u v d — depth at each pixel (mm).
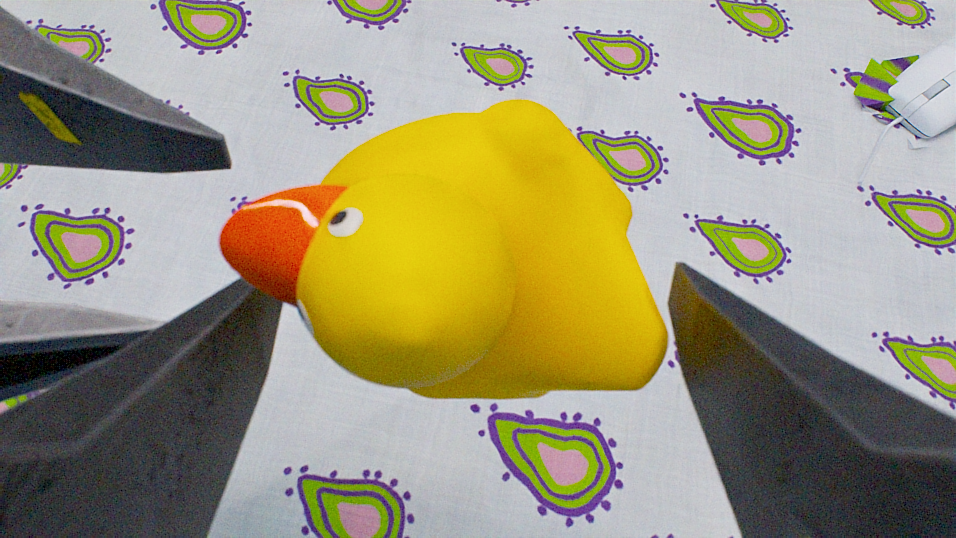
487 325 103
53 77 125
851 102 383
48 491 69
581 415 296
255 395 116
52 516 70
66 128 136
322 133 362
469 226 103
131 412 82
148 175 347
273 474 281
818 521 83
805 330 318
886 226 346
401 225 98
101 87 128
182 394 93
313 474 281
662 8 413
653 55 395
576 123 370
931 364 312
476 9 408
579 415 296
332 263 98
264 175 349
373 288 94
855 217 348
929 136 365
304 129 363
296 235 104
